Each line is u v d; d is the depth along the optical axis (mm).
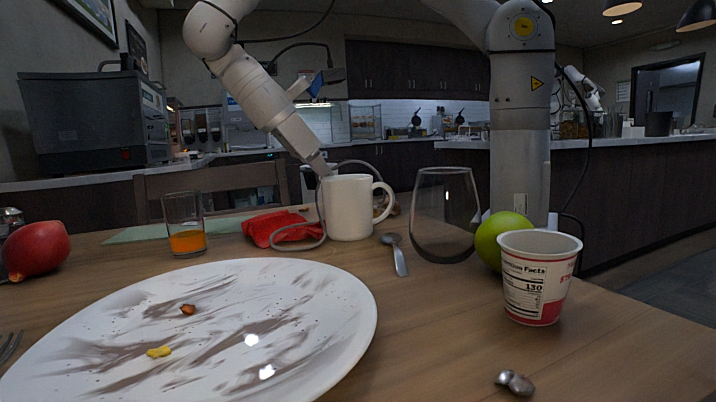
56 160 1028
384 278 362
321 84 547
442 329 256
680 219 2198
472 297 304
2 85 1035
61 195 1009
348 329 232
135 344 227
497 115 467
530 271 231
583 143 1526
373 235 527
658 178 1967
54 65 1344
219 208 3658
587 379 180
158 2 2876
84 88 1026
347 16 4480
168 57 3725
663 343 203
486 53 481
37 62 1229
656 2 4073
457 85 5660
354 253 449
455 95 5706
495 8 480
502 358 212
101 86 1046
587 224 1706
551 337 227
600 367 189
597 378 180
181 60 3791
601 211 1744
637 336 214
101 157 1084
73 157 1048
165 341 232
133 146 1123
